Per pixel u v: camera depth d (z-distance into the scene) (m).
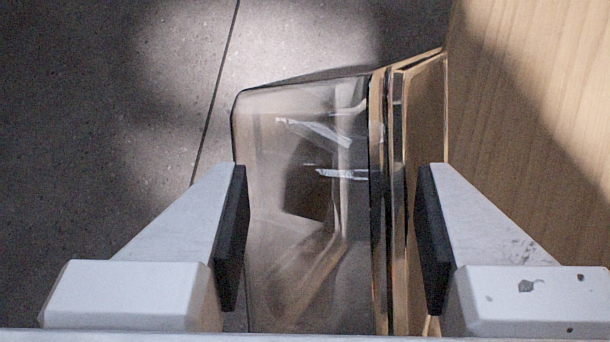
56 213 1.345
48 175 1.359
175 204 0.095
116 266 0.079
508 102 0.316
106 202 1.329
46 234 1.343
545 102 0.313
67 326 0.073
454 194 0.095
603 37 0.312
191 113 1.322
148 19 1.366
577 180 0.306
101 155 1.344
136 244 0.086
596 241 0.301
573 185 0.306
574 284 0.074
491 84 0.319
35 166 1.367
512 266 0.077
